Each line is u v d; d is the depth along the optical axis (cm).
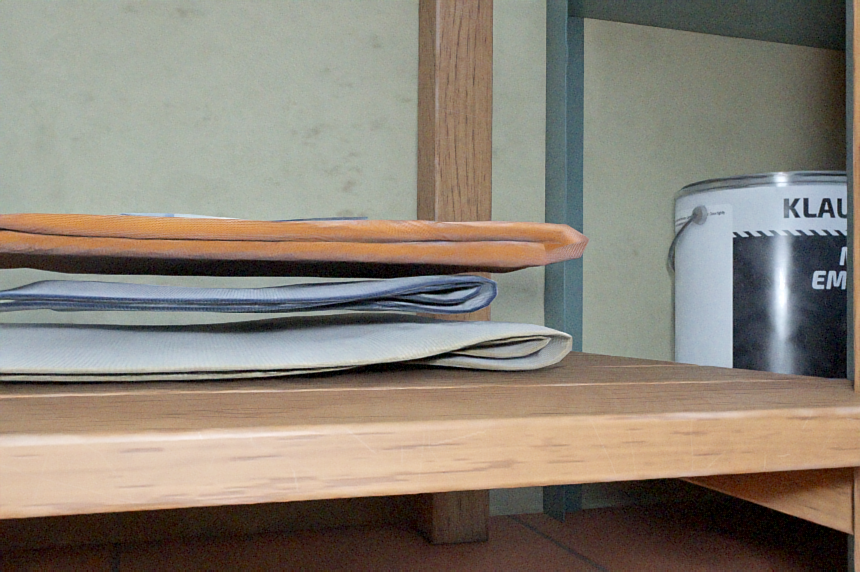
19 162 59.0
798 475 28.1
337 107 66.1
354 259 29.2
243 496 16.3
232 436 16.2
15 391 22.7
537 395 22.9
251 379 27.1
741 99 78.0
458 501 60.9
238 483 16.3
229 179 63.4
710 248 59.3
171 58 62.3
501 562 56.7
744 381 28.9
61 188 59.8
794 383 27.6
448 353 34.6
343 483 16.9
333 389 24.5
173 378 24.7
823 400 22.4
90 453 15.4
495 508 69.6
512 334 29.3
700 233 60.2
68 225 26.0
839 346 55.5
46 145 59.6
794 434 20.3
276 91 64.7
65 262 35.2
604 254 73.2
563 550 59.6
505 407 20.1
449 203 61.2
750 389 25.3
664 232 75.1
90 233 26.3
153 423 16.8
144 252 27.2
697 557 58.2
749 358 57.0
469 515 61.2
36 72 59.4
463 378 28.3
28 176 59.2
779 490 28.9
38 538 58.9
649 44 75.0
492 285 31.4
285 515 64.2
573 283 71.5
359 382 26.4
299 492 16.6
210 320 62.8
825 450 20.6
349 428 17.0
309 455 16.7
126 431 15.8
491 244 30.3
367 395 22.5
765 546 61.1
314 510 64.9
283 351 28.2
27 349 27.5
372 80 67.0
